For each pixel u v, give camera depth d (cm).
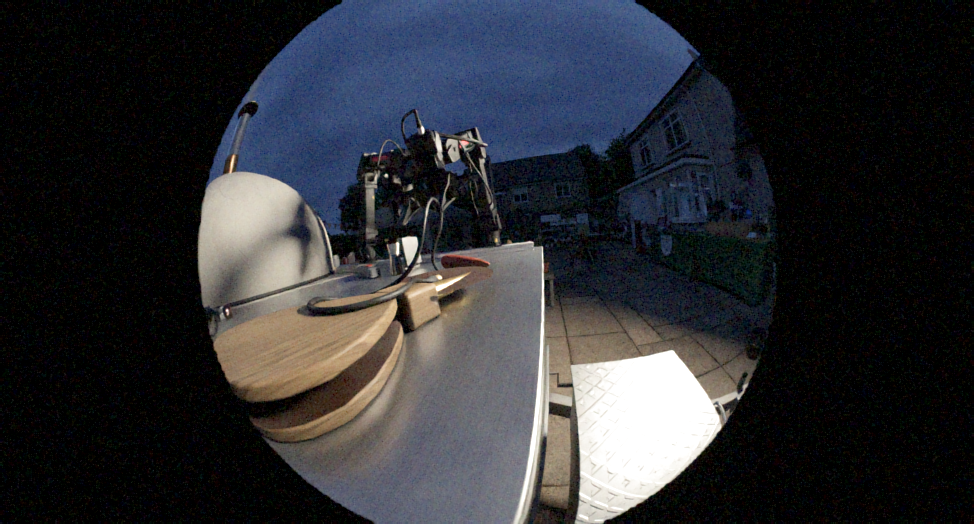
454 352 15.7
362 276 61.8
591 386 42.1
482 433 7.8
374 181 80.7
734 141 215.7
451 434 7.8
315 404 7.3
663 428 22.3
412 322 20.0
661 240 381.7
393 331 17.1
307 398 7.5
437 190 40.2
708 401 20.6
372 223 83.2
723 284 180.0
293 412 6.0
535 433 7.5
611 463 20.3
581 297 298.5
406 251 67.1
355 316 14.0
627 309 226.6
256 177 46.7
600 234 514.2
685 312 176.1
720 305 155.1
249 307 29.6
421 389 11.3
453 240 1313.4
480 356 14.8
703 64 159.0
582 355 159.8
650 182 620.8
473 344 16.7
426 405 9.9
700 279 251.5
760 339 45.0
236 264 32.4
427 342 17.7
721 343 100.3
